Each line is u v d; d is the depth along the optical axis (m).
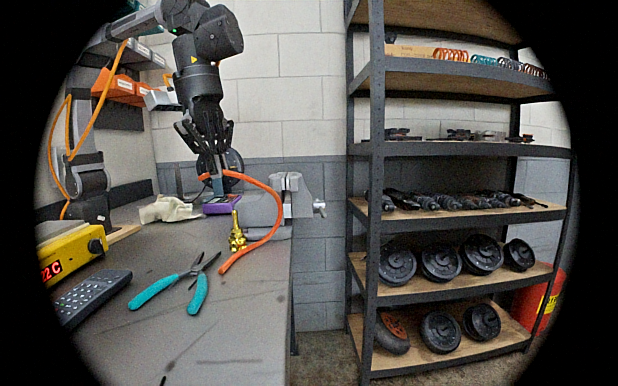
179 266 0.378
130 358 0.192
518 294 1.258
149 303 0.278
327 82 1.107
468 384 0.971
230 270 0.363
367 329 0.936
